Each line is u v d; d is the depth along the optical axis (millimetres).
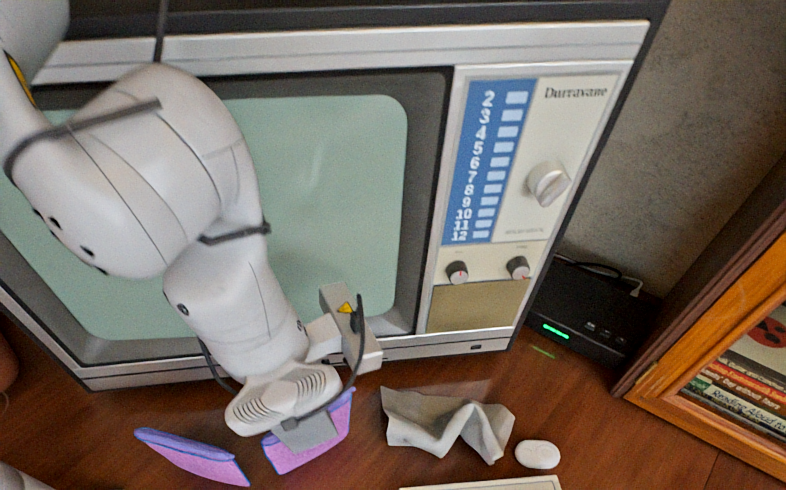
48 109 325
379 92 346
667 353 561
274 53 301
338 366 648
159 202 194
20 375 676
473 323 588
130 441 619
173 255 219
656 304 771
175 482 589
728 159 586
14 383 668
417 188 417
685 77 553
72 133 172
